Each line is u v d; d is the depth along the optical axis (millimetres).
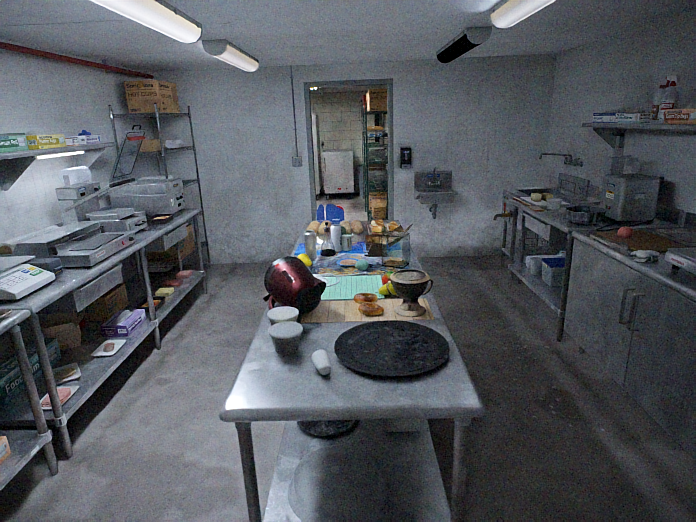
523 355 3204
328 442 2056
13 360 2614
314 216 5389
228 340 3606
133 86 4319
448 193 4892
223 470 2254
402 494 1756
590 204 3694
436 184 5139
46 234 2779
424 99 4974
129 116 4205
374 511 1686
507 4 2359
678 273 2163
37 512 2051
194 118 5086
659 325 2194
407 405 1259
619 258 2478
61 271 2475
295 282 1810
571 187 4511
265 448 2394
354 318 1815
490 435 2422
